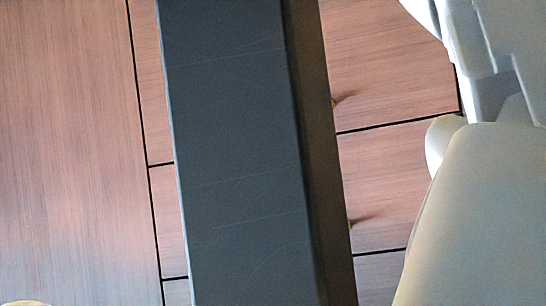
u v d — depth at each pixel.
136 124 2.694
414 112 2.418
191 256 0.468
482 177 0.219
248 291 0.457
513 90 0.251
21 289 2.826
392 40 2.439
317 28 0.467
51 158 2.792
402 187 2.428
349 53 2.478
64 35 2.778
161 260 2.665
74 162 2.764
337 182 0.463
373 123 2.455
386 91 2.444
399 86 2.432
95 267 2.739
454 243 0.211
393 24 2.438
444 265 0.209
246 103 0.458
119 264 2.712
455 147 0.227
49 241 2.793
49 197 2.793
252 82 0.457
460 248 0.210
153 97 2.676
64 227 2.775
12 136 2.839
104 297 2.728
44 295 2.798
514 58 0.244
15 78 2.836
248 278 0.457
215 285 0.463
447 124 0.335
